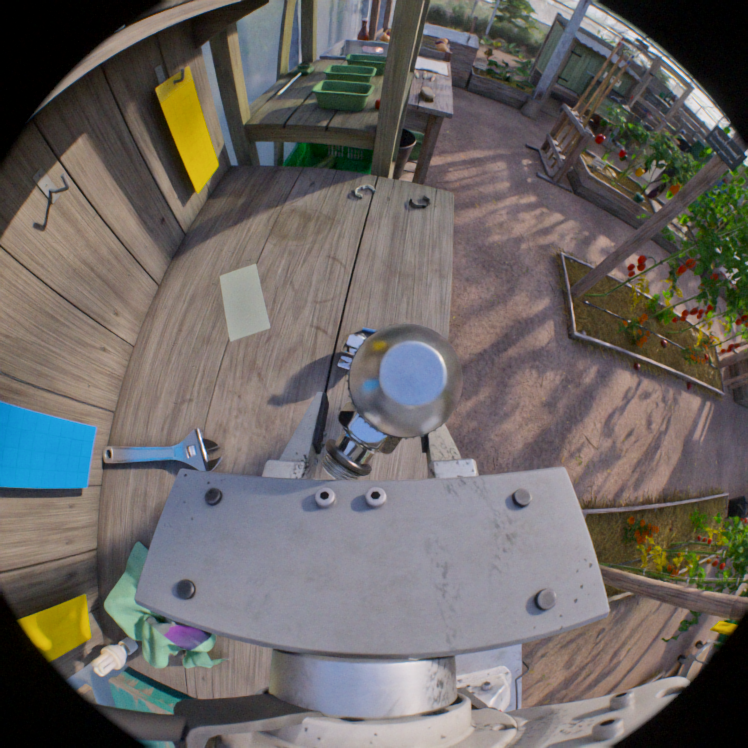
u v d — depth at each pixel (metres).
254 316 0.466
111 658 0.202
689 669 0.749
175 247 0.483
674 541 1.239
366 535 0.076
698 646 0.941
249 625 0.055
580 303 1.606
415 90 0.927
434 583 0.064
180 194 0.436
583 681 0.977
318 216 0.540
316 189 0.563
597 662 1.023
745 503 1.284
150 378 0.418
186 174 0.428
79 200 0.217
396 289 0.511
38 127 0.096
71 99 0.114
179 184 0.421
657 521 1.277
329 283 0.500
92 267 0.286
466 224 1.726
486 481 0.086
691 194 0.645
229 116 0.459
